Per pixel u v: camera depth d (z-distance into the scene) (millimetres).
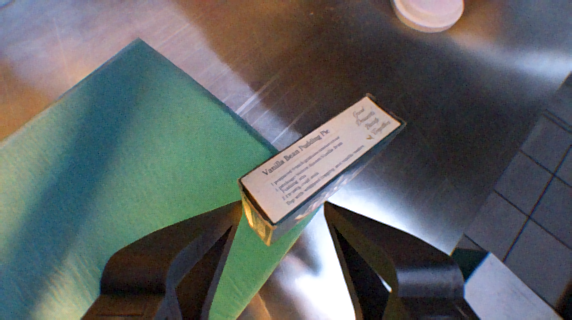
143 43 256
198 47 260
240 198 213
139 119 231
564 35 287
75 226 199
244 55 259
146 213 206
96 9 268
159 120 232
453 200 223
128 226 202
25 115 228
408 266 67
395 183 225
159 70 248
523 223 1129
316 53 264
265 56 260
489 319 291
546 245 1104
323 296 195
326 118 242
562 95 1349
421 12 268
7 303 183
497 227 1118
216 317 185
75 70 245
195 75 249
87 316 60
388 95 253
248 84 249
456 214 219
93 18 264
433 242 211
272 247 202
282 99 246
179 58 255
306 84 252
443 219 217
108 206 206
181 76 247
